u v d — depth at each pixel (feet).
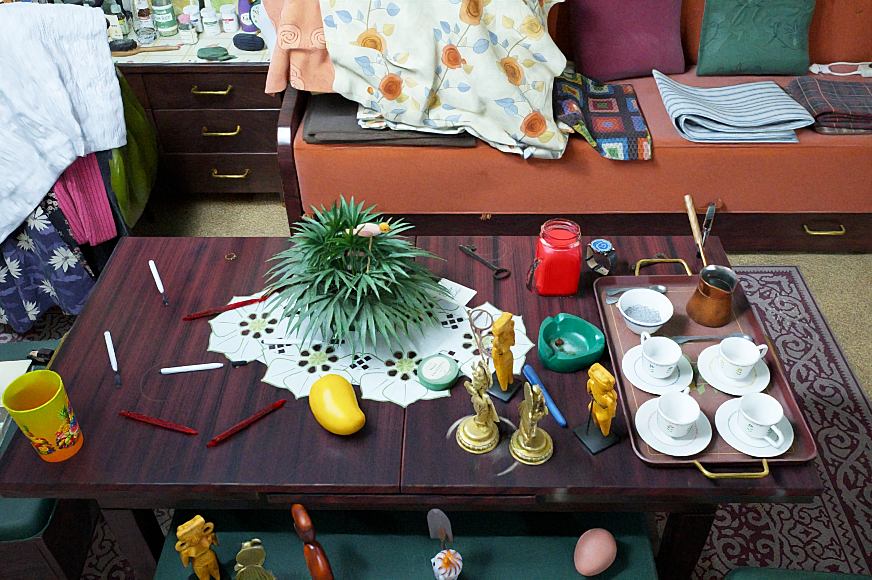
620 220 7.738
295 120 7.339
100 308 4.667
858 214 7.632
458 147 7.111
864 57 8.247
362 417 3.829
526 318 4.533
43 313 6.786
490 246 5.058
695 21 8.057
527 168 7.212
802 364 6.852
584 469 3.724
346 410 3.815
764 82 7.710
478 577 3.922
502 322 3.811
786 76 7.995
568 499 3.739
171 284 4.825
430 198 7.468
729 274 4.398
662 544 4.420
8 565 4.524
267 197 9.030
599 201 7.445
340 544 4.077
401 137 7.007
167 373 4.243
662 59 7.825
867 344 7.051
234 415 4.017
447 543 4.071
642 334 4.188
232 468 3.766
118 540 4.269
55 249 6.340
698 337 4.321
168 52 7.749
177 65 7.541
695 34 8.140
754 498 3.702
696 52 8.253
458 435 3.841
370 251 4.150
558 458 3.776
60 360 4.342
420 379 4.123
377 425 3.951
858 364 6.866
